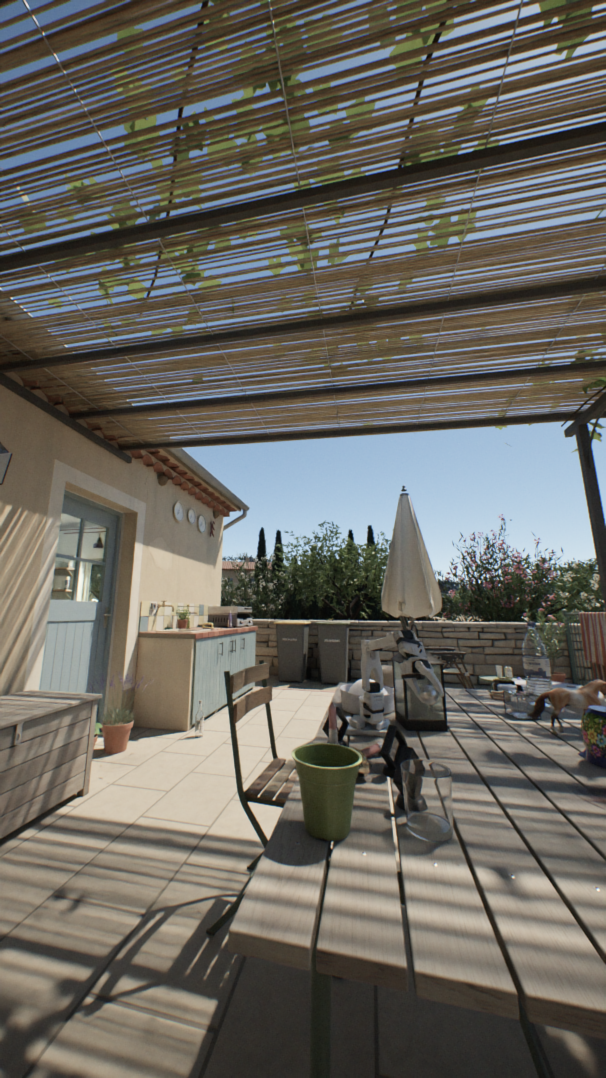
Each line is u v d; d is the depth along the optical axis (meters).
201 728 3.391
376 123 1.178
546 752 0.978
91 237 1.561
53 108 1.168
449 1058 0.954
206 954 1.238
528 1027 0.756
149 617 4.034
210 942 1.283
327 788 0.591
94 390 2.916
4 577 2.459
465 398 2.641
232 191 1.383
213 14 0.971
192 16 0.977
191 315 1.985
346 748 0.679
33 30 1.013
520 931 0.425
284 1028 1.020
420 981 0.375
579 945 0.408
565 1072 0.928
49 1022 1.030
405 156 1.254
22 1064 0.934
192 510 5.123
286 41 1.057
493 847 0.578
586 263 1.606
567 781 0.809
